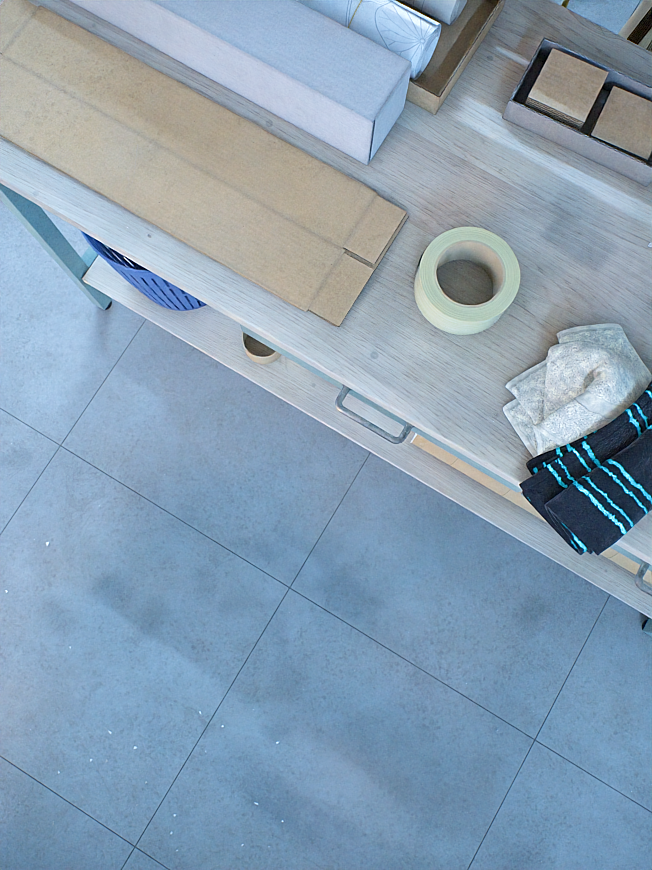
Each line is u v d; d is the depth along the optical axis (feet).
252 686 4.876
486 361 2.741
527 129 2.906
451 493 4.457
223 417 5.204
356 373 2.730
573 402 2.521
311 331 2.759
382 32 2.769
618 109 2.830
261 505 5.093
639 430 2.532
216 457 5.152
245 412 5.211
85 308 5.345
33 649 4.912
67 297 5.360
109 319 5.331
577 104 2.790
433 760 4.797
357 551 5.039
